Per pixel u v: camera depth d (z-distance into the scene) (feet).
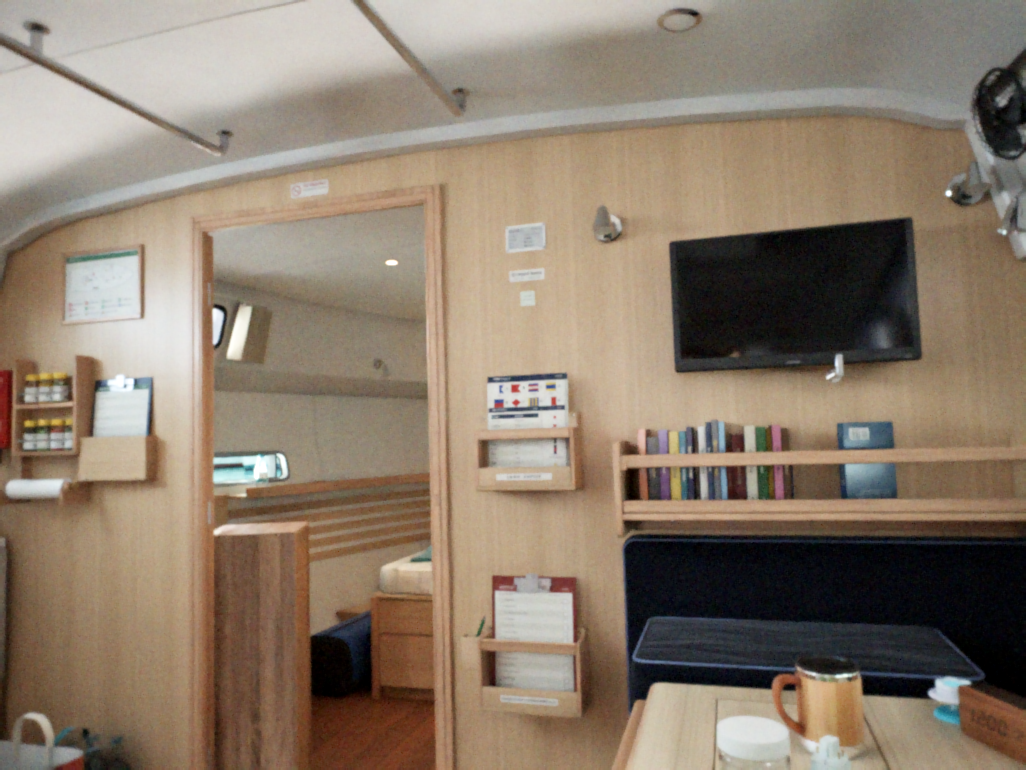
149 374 7.714
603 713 6.198
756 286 5.752
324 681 11.293
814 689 3.252
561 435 6.131
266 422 13.943
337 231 9.856
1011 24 4.458
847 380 5.818
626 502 5.626
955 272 5.649
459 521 6.657
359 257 11.165
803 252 5.669
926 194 5.738
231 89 5.820
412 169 6.997
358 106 6.235
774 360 5.685
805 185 5.993
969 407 5.568
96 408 7.836
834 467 5.808
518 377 6.471
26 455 7.841
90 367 7.896
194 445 7.458
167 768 7.368
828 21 4.810
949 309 5.645
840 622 5.485
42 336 8.150
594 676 6.237
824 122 5.980
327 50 5.288
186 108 6.107
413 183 6.985
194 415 7.479
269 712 7.712
